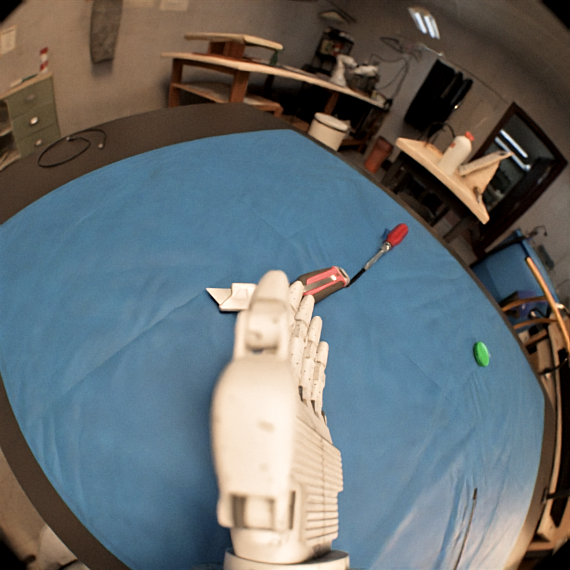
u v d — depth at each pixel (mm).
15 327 115
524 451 197
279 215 312
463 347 290
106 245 202
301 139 529
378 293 288
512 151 4525
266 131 496
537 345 790
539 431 239
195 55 903
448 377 246
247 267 246
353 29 1756
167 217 250
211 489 120
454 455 180
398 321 272
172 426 140
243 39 711
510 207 1981
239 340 57
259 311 64
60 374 121
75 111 976
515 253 675
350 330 241
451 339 290
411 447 175
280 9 1273
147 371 157
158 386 154
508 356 333
